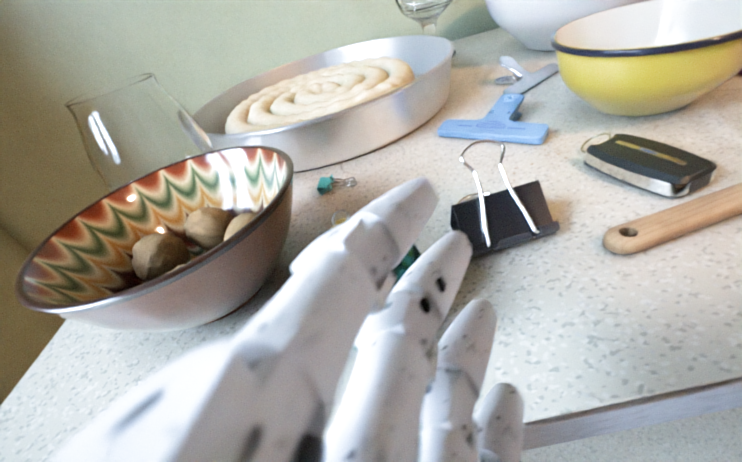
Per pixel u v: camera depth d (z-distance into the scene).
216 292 0.171
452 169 0.289
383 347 0.064
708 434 0.364
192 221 0.239
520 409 0.095
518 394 0.097
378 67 0.464
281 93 0.480
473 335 0.092
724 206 0.180
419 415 0.058
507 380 0.147
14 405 0.202
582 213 0.214
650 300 0.160
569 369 0.145
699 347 0.140
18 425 0.190
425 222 0.088
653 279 0.168
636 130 0.270
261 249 0.179
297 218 0.287
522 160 0.275
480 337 0.093
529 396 0.140
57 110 0.664
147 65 0.634
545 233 0.198
